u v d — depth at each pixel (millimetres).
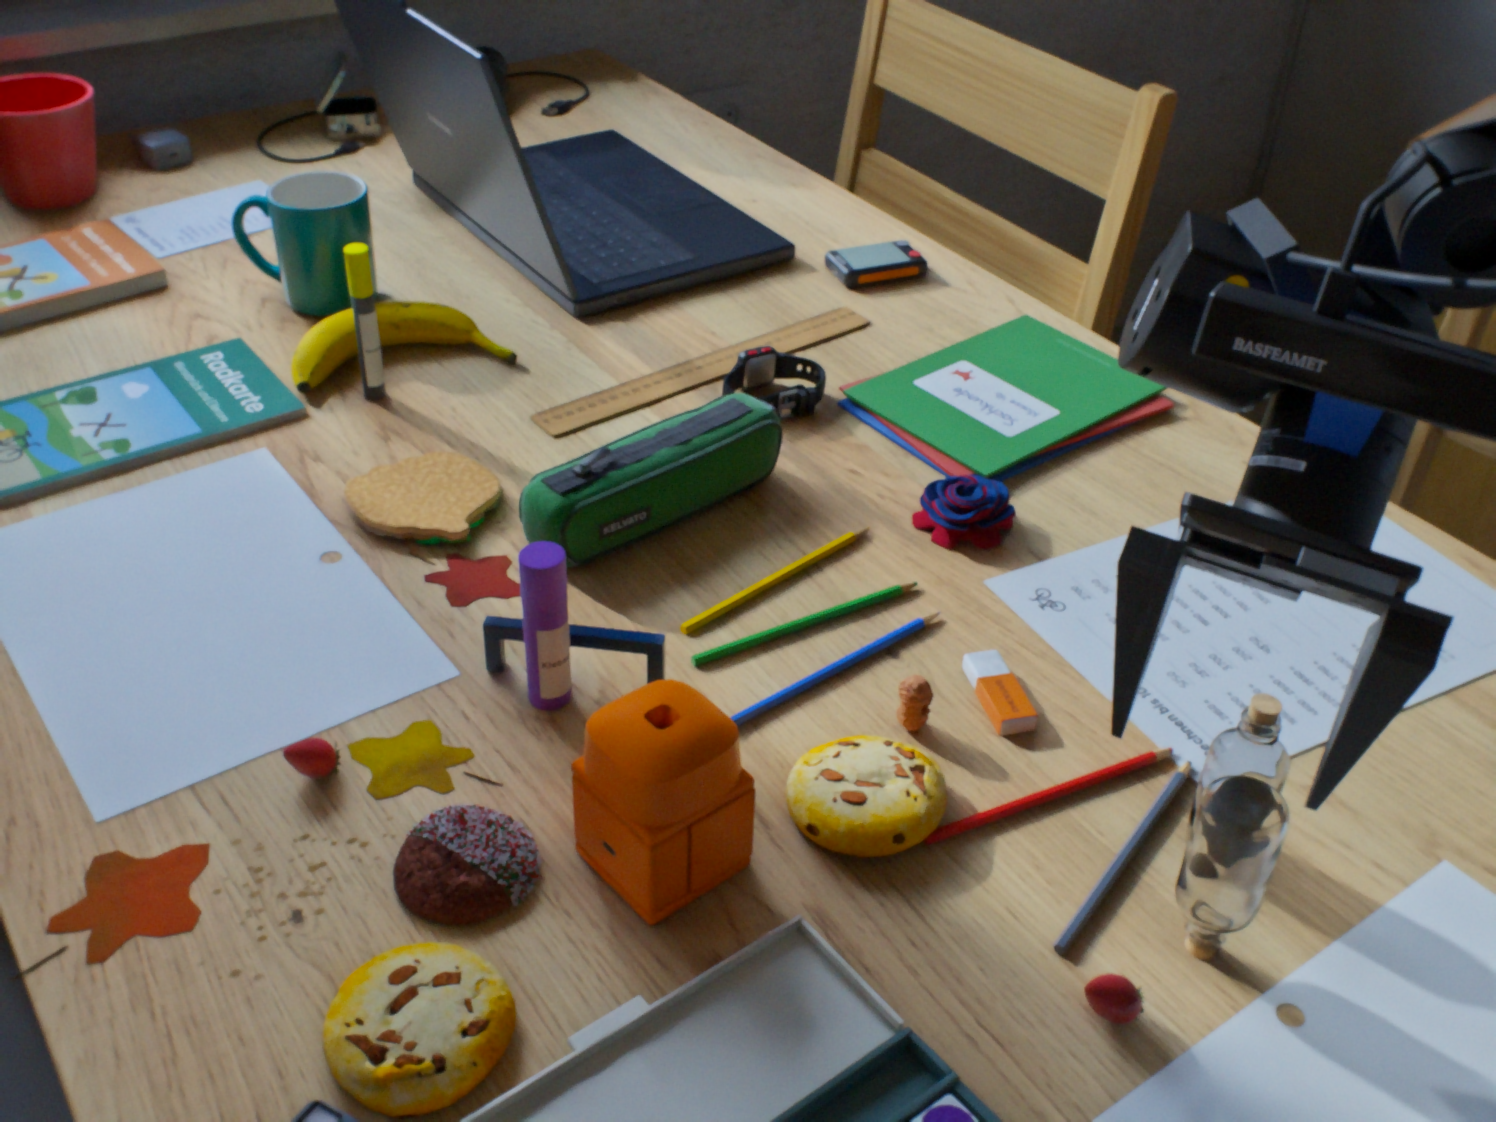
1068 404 1139
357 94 1656
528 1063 676
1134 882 774
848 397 1143
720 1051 674
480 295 1278
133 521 999
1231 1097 673
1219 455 1110
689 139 1580
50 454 1049
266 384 1135
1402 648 626
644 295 1272
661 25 1882
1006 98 1518
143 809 793
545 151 1494
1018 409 1130
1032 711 859
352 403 1130
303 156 1510
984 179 2348
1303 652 926
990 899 762
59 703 855
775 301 1287
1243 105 2618
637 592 955
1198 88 2527
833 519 1027
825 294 1300
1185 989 720
